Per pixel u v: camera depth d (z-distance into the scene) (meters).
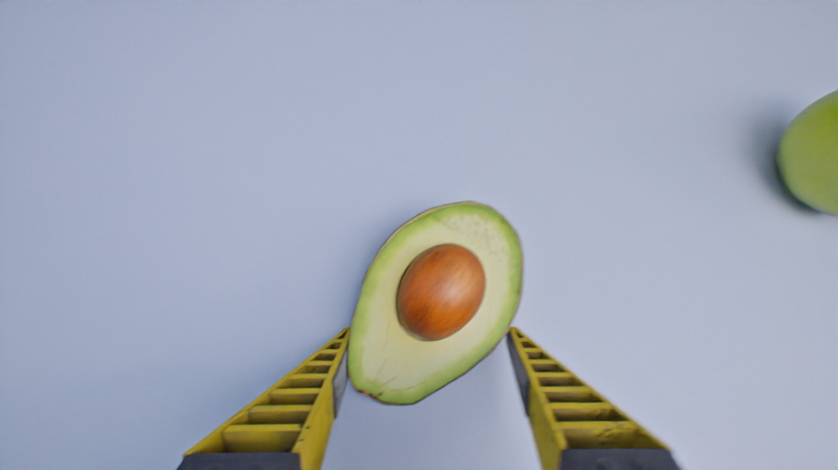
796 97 0.297
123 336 0.198
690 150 0.272
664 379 0.224
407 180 0.241
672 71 0.291
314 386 0.161
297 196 0.229
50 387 0.188
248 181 0.228
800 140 0.244
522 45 0.281
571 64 0.282
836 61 0.313
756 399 0.227
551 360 0.173
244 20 0.260
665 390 0.222
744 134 0.282
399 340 0.185
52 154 0.220
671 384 0.223
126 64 0.241
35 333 0.194
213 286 0.210
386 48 0.267
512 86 0.270
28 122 0.223
